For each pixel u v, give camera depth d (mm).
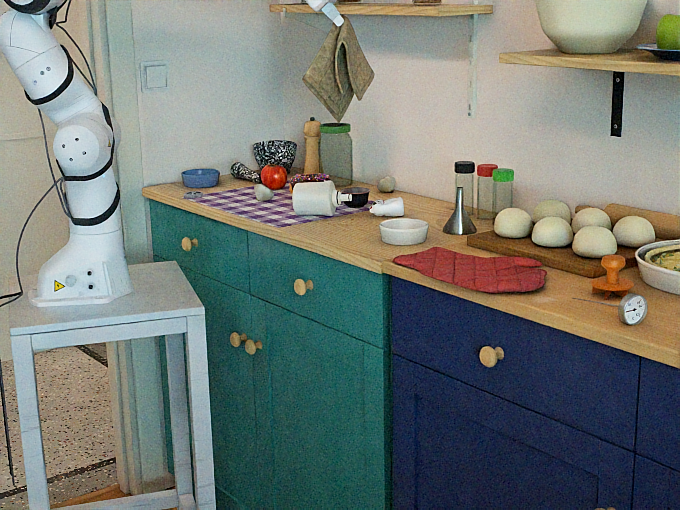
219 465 2631
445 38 2357
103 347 4072
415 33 2434
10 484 2977
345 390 2123
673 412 1424
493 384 1704
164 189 2626
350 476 2164
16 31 2071
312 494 2297
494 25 2231
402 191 2539
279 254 2217
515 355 1651
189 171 2697
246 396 2440
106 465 3082
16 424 3380
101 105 2197
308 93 2816
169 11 2650
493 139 2293
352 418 2120
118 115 2607
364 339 2026
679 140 1914
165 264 2463
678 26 1708
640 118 1974
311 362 2206
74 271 2177
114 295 2202
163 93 2685
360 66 2103
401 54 2487
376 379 2017
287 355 2278
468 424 1784
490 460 1755
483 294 1665
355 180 2718
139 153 2664
